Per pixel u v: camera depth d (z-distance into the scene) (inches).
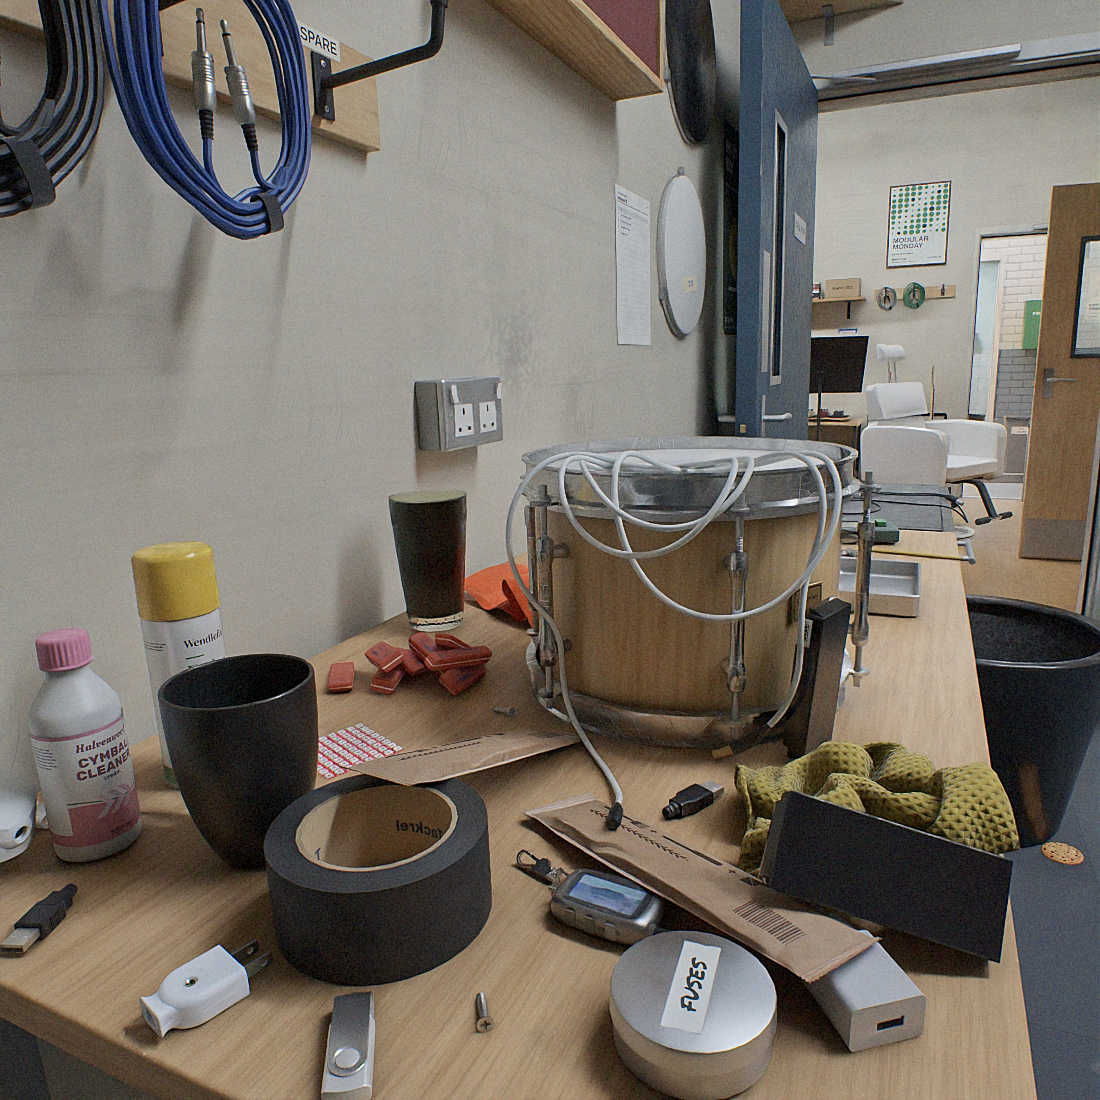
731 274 95.02
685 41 70.20
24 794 17.87
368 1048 12.51
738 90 93.00
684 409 80.36
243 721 16.34
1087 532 108.43
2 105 20.16
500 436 42.39
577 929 15.53
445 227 39.22
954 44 99.02
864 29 102.72
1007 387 312.66
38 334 21.50
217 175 26.55
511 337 46.19
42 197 17.23
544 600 23.73
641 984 12.83
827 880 14.47
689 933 13.96
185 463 26.23
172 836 19.21
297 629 31.61
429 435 37.99
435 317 38.97
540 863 17.27
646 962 13.31
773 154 79.81
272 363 29.45
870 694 26.05
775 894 15.02
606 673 23.68
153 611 20.21
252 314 28.40
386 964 14.28
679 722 22.82
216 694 19.01
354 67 28.83
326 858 16.93
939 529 50.09
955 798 15.73
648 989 12.72
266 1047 13.03
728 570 22.00
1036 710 69.21
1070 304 166.61
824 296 263.06
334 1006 13.31
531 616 33.45
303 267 30.55
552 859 17.91
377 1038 13.17
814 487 22.10
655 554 20.63
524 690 27.35
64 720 17.36
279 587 30.55
